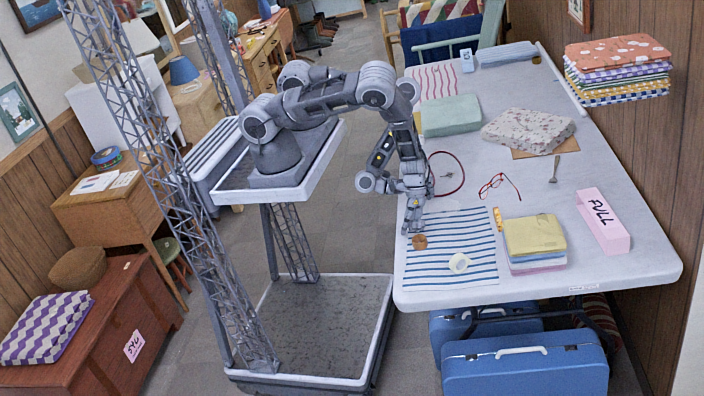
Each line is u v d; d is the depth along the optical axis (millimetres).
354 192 3307
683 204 1219
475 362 1601
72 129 2647
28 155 2330
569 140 1828
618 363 1851
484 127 1963
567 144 1809
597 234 1395
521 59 2549
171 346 2495
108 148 2626
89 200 2292
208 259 1748
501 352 1573
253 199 1538
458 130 2058
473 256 1445
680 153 1196
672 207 1292
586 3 1694
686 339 1320
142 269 2361
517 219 1398
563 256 1290
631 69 1041
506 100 2228
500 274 1362
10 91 2233
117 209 2305
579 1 1764
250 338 1965
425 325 2242
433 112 2172
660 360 1518
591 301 1942
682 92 1134
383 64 1283
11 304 2118
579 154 1747
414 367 2068
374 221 2989
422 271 1444
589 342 1557
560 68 2394
